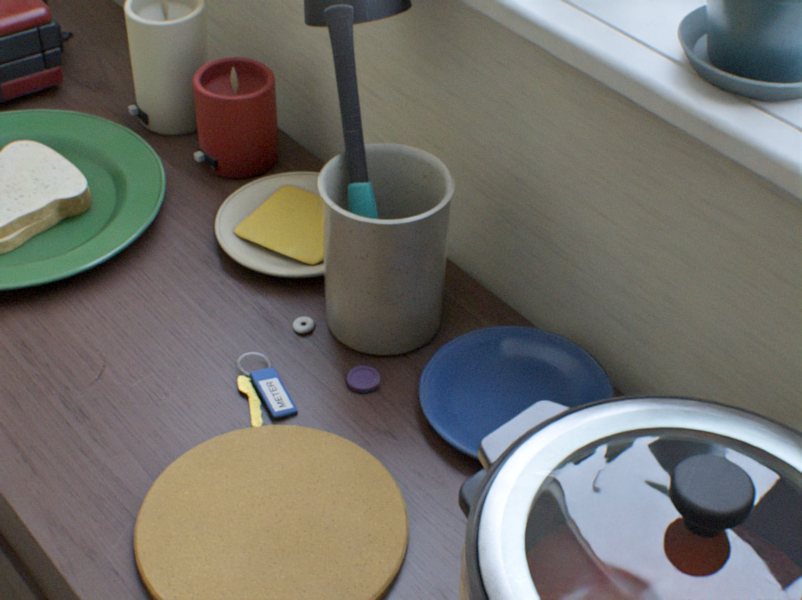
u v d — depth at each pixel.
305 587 0.842
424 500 0.912
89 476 0.923
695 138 0.805
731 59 0.801
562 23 0.870
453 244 1.142
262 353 1.024
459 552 0.878
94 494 0.910
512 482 0.699
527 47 0.950
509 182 1.037
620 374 1.025
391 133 1.148
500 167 1.039
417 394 0.993
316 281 1.092
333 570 0.852
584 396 0.981
